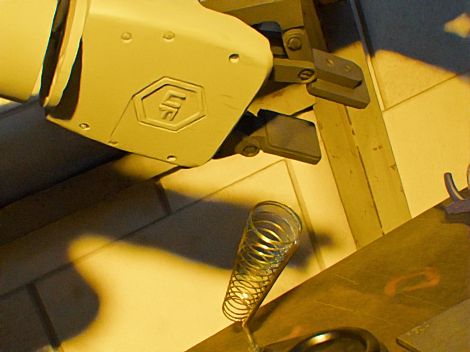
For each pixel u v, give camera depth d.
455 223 0.992
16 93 0.354
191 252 1.003
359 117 1.015
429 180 1.209
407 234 1.011
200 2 0.371
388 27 1.144
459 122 1.234
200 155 0.417
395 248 0.979
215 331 1.030
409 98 1.177
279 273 0.684
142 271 0.970
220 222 1.022
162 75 0.364
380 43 1.139
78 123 0.389
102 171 0.906
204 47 0.354
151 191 0.968
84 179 0.896
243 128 0.444
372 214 1.052
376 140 1.032
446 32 1.204
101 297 0.944
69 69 0.345
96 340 0.945
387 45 1.146
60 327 0.921
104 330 0.949
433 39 1.191
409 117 1.180
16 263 0.889
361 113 1.016
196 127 0.397
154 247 0.976
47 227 0.904
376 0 1.130
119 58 0.354
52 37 0.371
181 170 0.988
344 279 0.940
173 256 0.990
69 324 0.926
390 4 1.143
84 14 0.342
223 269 1.030
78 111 0.381
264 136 0.440
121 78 0.363
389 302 0.839
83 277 0.931
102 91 0.369
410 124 1.182
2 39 0.330
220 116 0.392
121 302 0.958
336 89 0.407
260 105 1.010
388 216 1.052
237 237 1.037
